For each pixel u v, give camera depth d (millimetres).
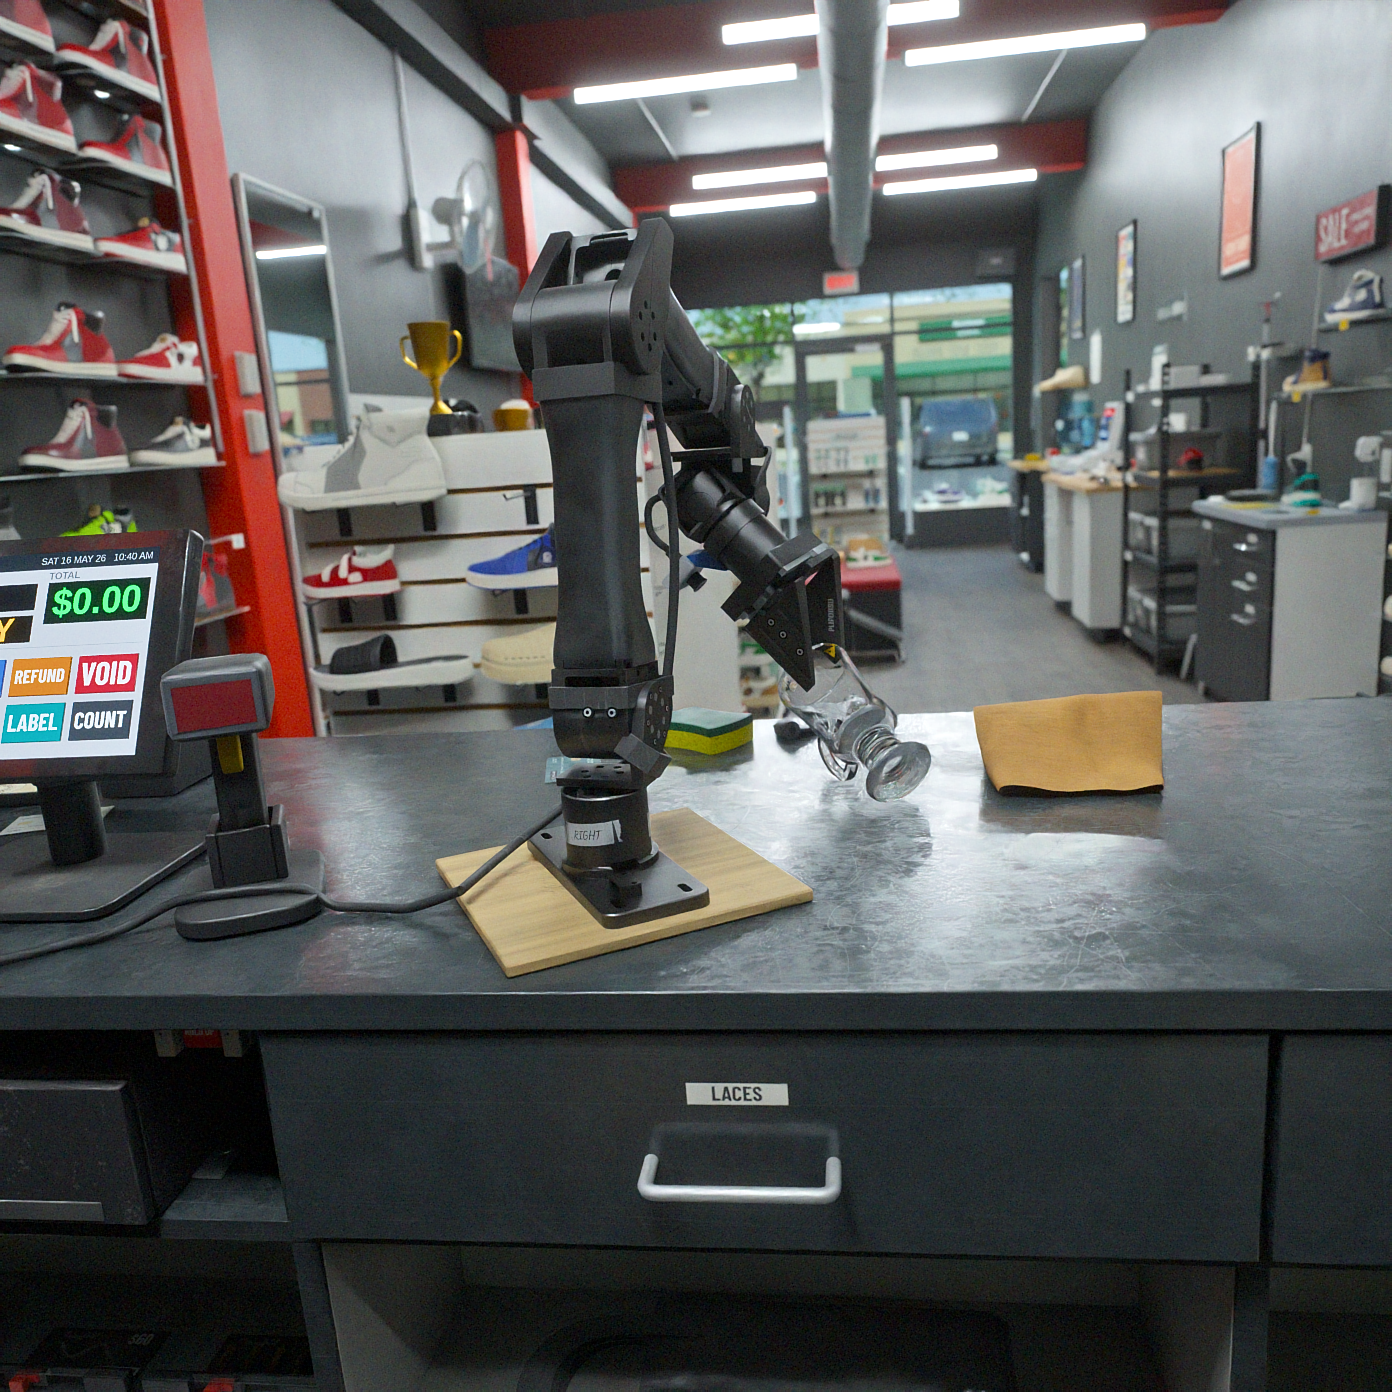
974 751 1093
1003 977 654
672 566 830
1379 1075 628
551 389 766
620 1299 1001
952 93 8010
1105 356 8654
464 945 748
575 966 707
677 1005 667
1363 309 4062
